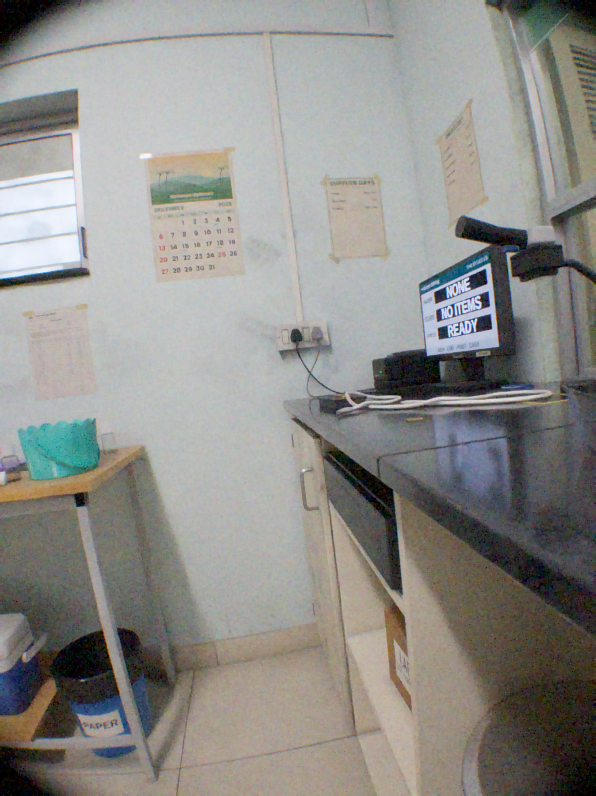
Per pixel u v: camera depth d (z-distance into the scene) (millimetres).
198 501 1428
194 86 1345
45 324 1313
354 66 1431
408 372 1342
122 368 1363
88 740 937
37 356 1314
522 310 1026
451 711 491
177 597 1433
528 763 374
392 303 1503
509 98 925
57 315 1318
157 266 1363
